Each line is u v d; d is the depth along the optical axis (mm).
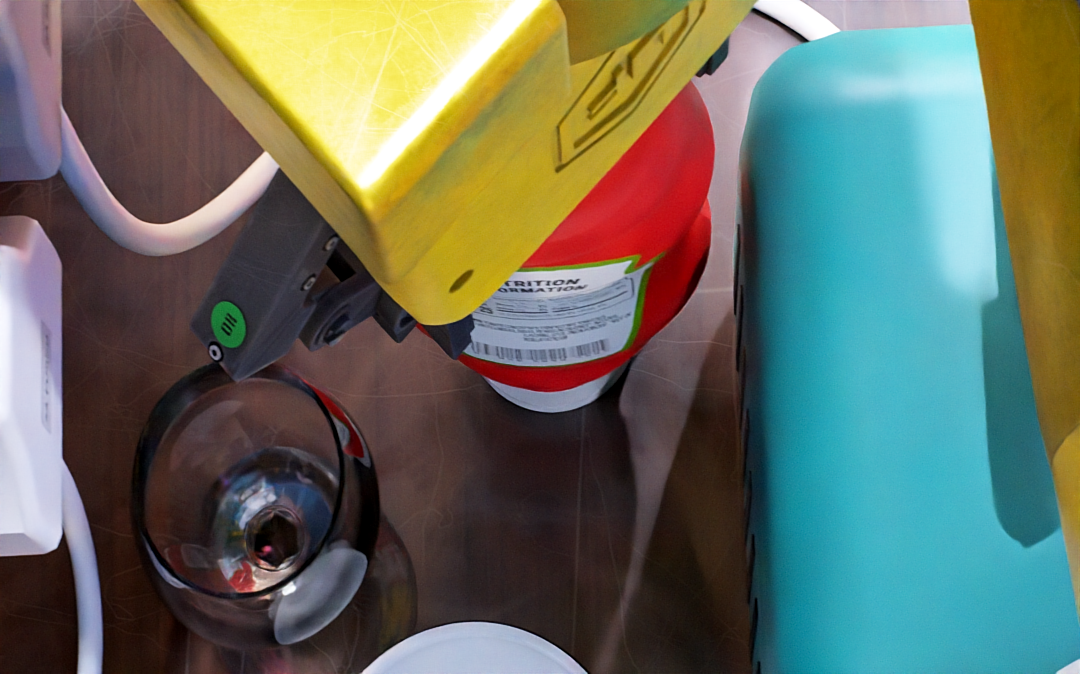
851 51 648
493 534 751
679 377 758
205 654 746
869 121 640
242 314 548
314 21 399
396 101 397
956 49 647
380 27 399
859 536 624
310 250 539
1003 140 309
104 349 761
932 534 623
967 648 618
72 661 746
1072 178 292
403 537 751
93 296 764
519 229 547
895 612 620
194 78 775
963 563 622
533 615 747
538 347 685
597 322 679
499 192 522
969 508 624
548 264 629
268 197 539
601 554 750
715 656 744
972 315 632
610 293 666
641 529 751
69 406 758
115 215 669
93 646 648
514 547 750
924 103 641
